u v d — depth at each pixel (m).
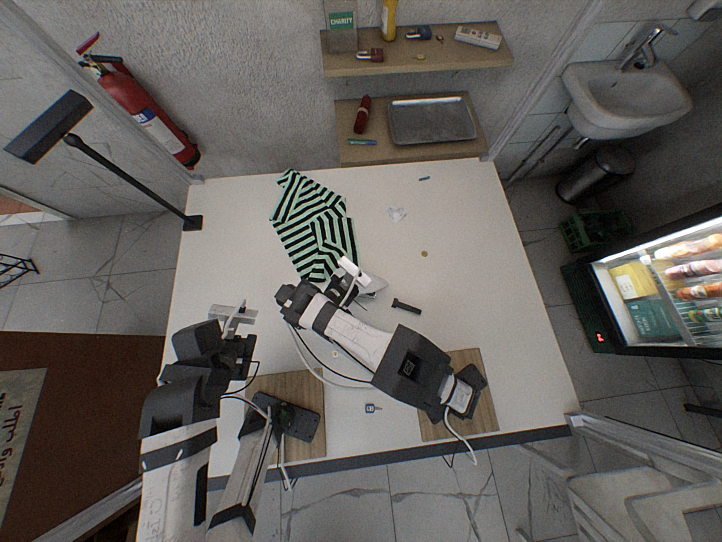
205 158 1.334
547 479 1.255
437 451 0.613
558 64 0.599
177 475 0.261
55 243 1.630
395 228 0.818
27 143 0.415
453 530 1.179
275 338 0.693
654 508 0.702
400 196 0.861
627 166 1.472
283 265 0.766
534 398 0.655
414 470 1.256
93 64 0.787
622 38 1.005
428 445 0.617
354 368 0.671
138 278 1.562
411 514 1.196
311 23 0.837
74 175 1.333
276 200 0.845
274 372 0.663
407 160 1.022
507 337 0.707
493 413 0.631
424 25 0.877
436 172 0.900
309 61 0.947
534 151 1.580
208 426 0.307
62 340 0.814
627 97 1.153
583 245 1.580
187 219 0.768
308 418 0.610
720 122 1.198
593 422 0.594
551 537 1.179
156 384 1.153
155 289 1.541
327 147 1.366
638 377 1.429
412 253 0.789
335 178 0.881
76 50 0.753
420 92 1.125
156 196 0.653
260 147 1.309
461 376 0.650
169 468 0.262
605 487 0.899
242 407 0.634
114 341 0.982
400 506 1.206
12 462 0.671
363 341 0.330
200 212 0.823
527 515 1.205
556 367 0.683
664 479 0.911
